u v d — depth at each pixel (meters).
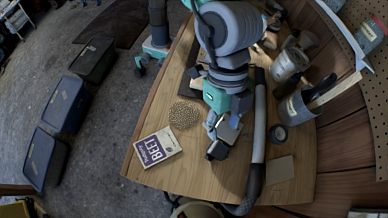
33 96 1.274
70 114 1.031
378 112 0.139
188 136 0.364
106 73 1.500
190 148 0.350
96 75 1.316
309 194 0.284
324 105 0.372
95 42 1.373
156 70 1.551
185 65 0.469
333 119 0.315
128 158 0.325
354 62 0.229
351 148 0.214
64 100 1.021
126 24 1.942
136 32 1.846
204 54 0.468
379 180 0.085
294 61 0.364
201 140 0.361
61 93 1.050
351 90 0.254
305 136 0.376
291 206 0.353
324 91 0.382
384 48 0.115
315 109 0.325
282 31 0.646
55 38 1.832
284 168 0.324
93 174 1.001
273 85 0.459
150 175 0.311
